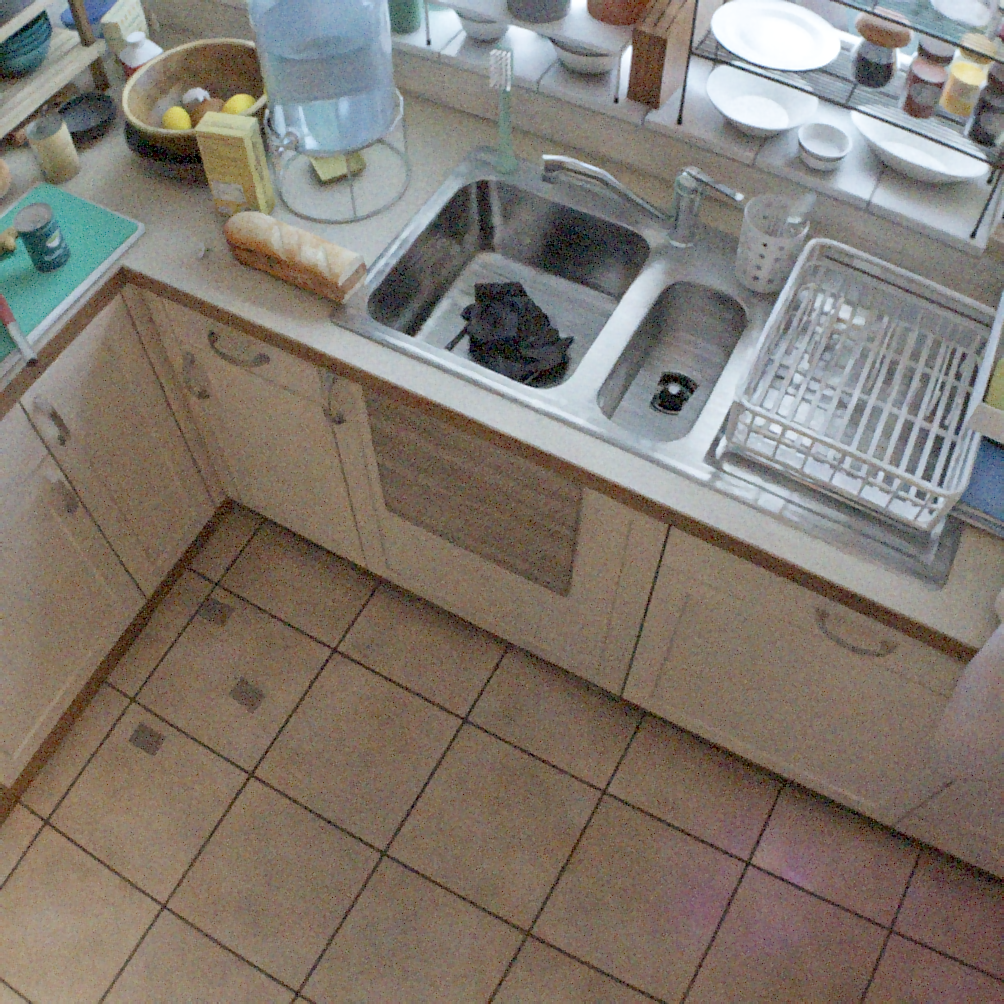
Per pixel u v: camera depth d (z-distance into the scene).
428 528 1.821
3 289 1.563
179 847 1.997
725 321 1.600
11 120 1.677
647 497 1.360
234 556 2.356
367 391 1.545
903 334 1.515
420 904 1.940
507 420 1.429
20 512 1.628
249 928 1.912
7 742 1.849
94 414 1.717
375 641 2.241
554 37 1.568
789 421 1.397
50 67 1.748
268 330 1.526
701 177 1.481
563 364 1.703
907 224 1.490
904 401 1.447
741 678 1.688
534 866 1.978
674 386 1.598
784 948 1.875
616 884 1.955
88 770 2.082
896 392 1.455
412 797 2.056
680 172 1.503
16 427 1.536
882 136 1.561
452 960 1.881
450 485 1.645
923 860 1.954
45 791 2.055
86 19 1.735
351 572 2.332
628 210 1.649
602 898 1.941
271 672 2.204
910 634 1.283
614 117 1.635
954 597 1.274
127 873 1.966
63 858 1.978
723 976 1.851
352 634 2.250
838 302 1.515
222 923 1.916
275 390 1.721
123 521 1.926
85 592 1.909
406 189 1.685
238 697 2.172
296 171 1.718
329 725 2.139
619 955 1.880
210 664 2.214
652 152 1.667
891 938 1.873
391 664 2.212
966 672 1.234
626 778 2.071
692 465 1.383
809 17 1.480
